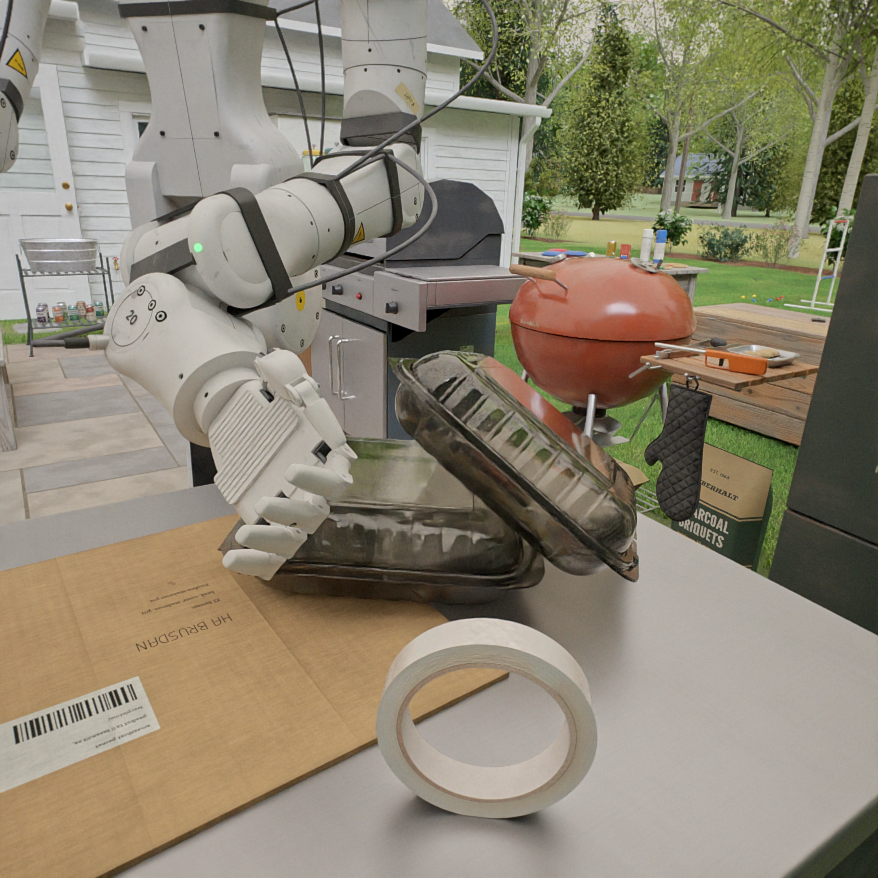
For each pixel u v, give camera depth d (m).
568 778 0.308
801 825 0.323
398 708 0.303
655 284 1.920
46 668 0.403
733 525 1.871
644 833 0.316
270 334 0.864
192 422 0.450
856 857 0.387
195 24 0.740
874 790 0.344
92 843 0.298
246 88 0.810
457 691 0.396
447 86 10.655
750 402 3.532
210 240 0.468
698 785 0.343
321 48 0.816
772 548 2.420
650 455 1.782
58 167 5.547
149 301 0.455
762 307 3.937
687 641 0.455
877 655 0.447
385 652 0.427
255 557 0.349
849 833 0.326
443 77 10.572
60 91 5.585
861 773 0.354
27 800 0.317
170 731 0.360
